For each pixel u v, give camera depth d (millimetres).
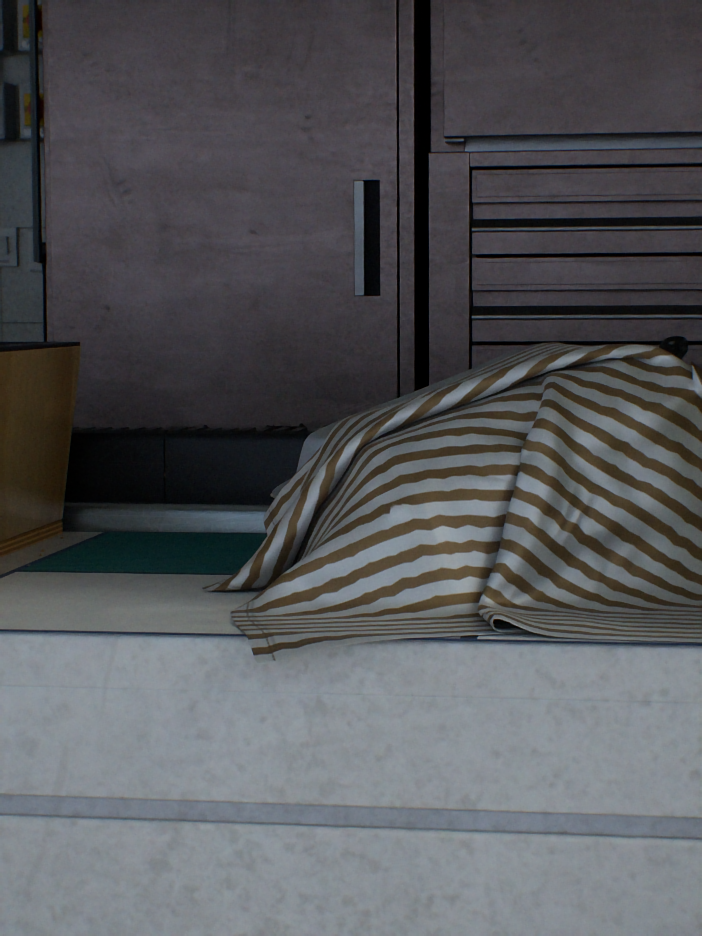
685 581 1051
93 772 980
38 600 1076
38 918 990
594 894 947
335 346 3502
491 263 3453
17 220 4249
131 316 3553
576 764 943
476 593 1016
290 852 968
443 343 3473
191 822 976
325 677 958
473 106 3431
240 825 972
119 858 981
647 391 1059
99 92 3528
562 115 3409
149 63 3510
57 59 3535
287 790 965
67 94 3537
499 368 1160
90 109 3533
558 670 940
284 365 3519
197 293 3532
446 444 1042
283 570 1097
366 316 3490
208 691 968
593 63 3394
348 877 964
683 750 935
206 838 974
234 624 992
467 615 1005
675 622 985
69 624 995
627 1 3377
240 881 973
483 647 945
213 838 973
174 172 3520
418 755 954
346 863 964
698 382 1060
